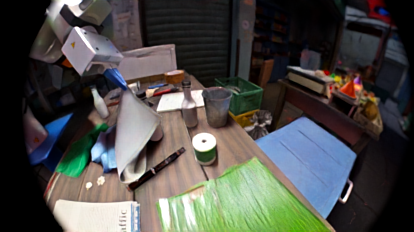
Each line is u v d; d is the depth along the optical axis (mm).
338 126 535
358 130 410
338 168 317
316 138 483
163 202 132
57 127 265
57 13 63
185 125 318
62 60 143
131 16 651
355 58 3131
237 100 918
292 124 595
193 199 141
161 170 196
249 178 172
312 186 286
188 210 128
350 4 1546
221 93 322
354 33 2782
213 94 324
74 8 81
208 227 107
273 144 475
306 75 694
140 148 196
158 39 974
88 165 167
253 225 109
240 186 162
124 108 198
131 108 203
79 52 105
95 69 141
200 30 1102
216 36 1203
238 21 1059
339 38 2338
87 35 113
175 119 339
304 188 288
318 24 2807
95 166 169
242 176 177
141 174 169
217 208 131
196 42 1149
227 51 1348
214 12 1046
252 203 137
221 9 1054
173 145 254
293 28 2919
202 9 989
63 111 1644
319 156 389
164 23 919
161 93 479
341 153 376
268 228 102
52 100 1456
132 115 204
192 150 245
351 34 2929
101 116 309
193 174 196
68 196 91
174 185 173
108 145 199
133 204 126
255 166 193
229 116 357
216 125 305
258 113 829
